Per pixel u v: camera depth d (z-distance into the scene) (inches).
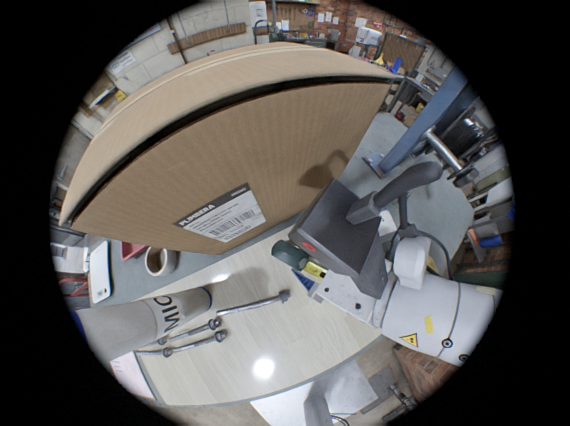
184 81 2.61
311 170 6.53
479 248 27.56
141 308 4.17
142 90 3.64
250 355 8.40
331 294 5.50
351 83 2.77
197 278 10.76
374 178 13.96
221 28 22.26
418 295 2.74
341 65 2.60
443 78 26.23
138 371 6.35
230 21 21.20
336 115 3.77
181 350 7.87
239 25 23.35
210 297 9.98
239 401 6.52
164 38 16.78
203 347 8.50
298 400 10.27
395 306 3.08
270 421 8.63
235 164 3.77
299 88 2.51
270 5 47.72
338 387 10.74
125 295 9.78
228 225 7.07
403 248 2.88
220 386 7.06
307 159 5.45
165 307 5.43
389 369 26.77
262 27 38.51
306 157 5.28
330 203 2.53
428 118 6.53
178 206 3.84
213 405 6.09
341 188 2.71
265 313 9.74
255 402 10.16
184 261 11.36
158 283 10.52
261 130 3.15
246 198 5.72
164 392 5.90
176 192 3.34
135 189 2.39
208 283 10.61
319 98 2.93
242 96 8.29
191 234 5.78
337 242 2.31
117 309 3.09
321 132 4.27
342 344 8.48
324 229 2.34
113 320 2.57
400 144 10.27
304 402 9.89
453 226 11.44
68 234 35.53
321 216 2.41
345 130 4.75
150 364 7.10
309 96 2.77
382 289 3.64
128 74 19.35
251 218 7.89
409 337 2.38
